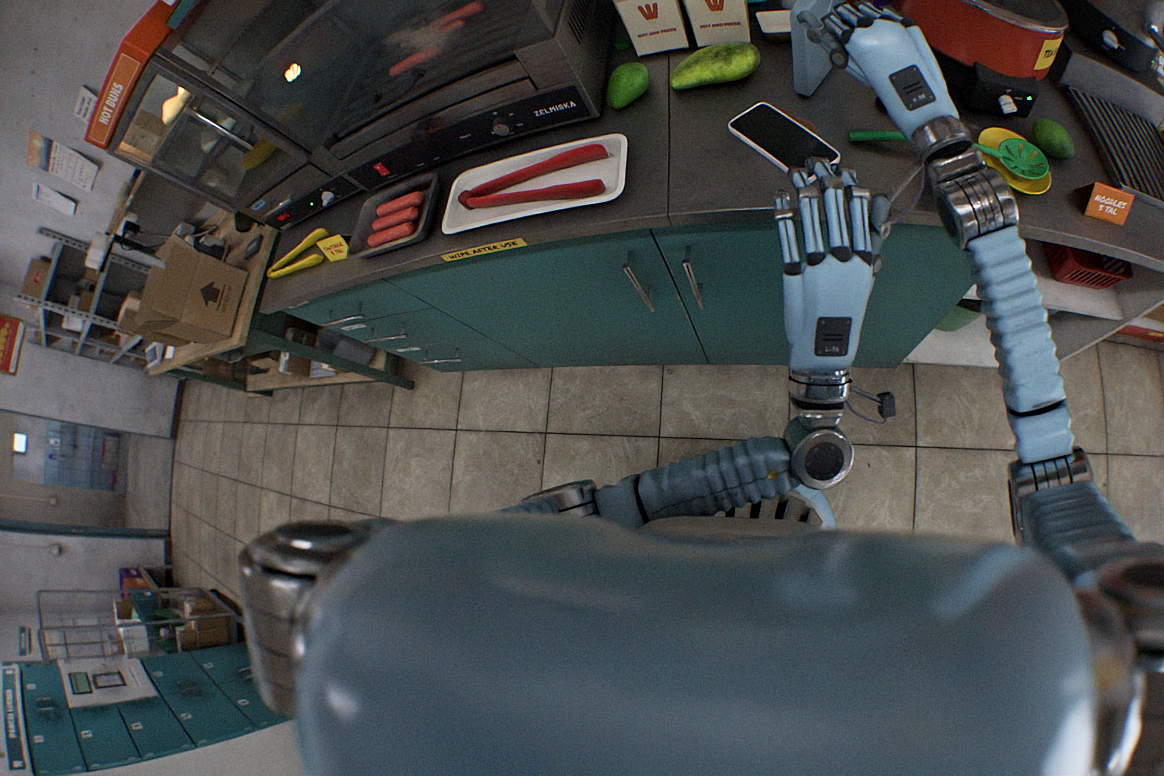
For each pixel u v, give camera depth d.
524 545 0.119
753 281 0.710
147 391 2.642
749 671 0.061
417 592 0.090
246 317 1.008
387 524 0.263
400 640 0.077
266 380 1.964
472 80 0.483
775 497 0.626
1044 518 0.200
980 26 0.240
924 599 0.069
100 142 0.340
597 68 0.542
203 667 1.532
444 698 0.066
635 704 0.060
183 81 0.323
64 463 3.587
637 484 0.474
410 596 0.089
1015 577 0.073
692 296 0.803
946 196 0.271
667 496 0.454
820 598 0.076
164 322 0.807
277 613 0.152
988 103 0.336
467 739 0.060
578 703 0.062
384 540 0.136
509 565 0.102
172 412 2.917
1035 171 0.318
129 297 0.930
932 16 0.285
